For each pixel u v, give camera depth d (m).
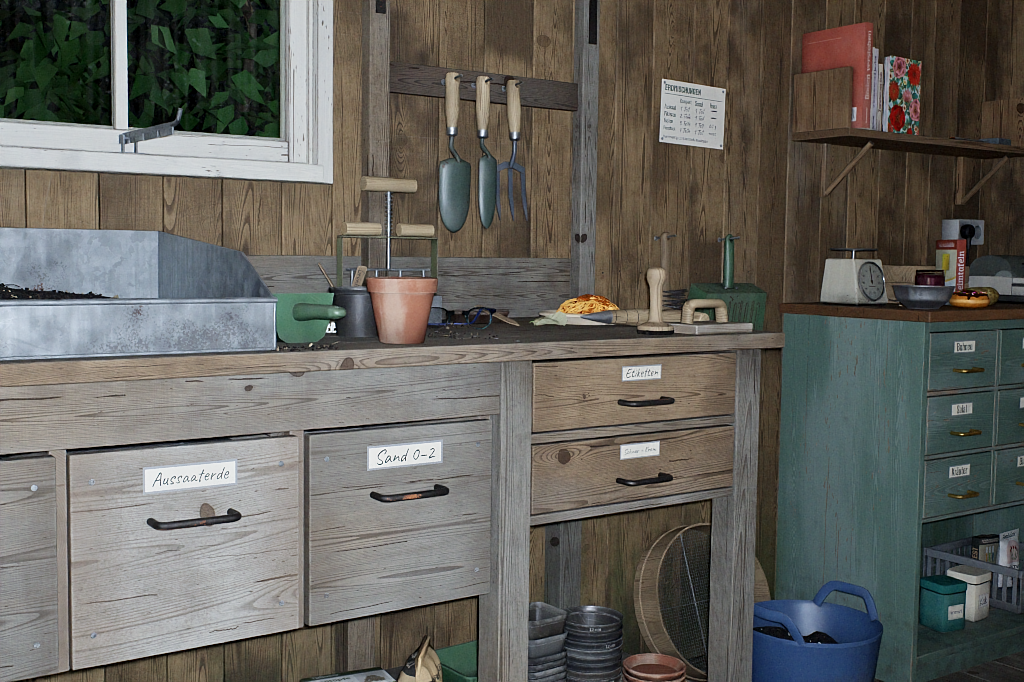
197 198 2.141
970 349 2.797
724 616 2.185
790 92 3.015
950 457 2.784
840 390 2.895
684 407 2.069
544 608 2.080
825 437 2.939
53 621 1.475
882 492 2.801
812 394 2.969
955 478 2.798
